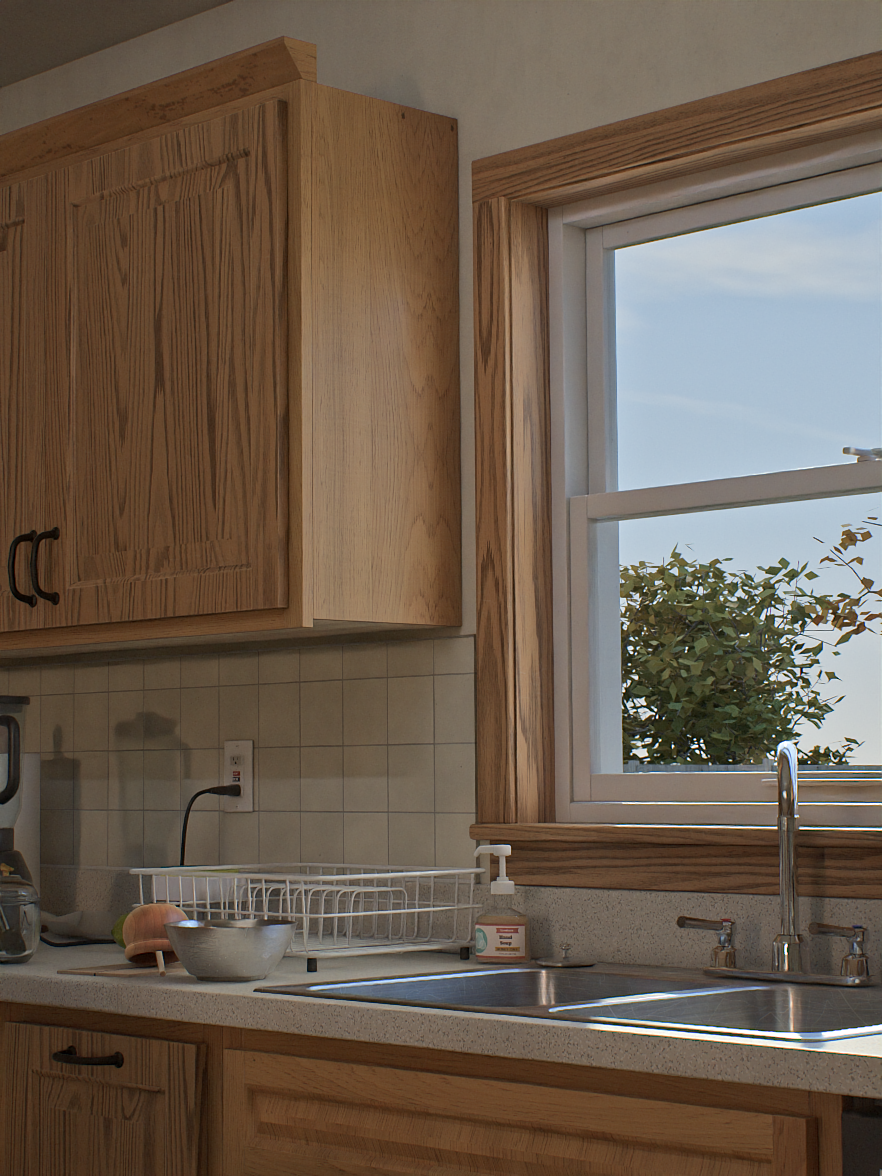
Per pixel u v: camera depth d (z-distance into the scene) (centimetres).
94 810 409.4
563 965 313.7
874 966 283.2
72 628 365.7
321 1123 271.7
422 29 360.8
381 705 358.4
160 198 352.2
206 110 348.0
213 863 385.3
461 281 351.9
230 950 296.6
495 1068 255.0
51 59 425.7
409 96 362.1
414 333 345.0
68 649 401.5
